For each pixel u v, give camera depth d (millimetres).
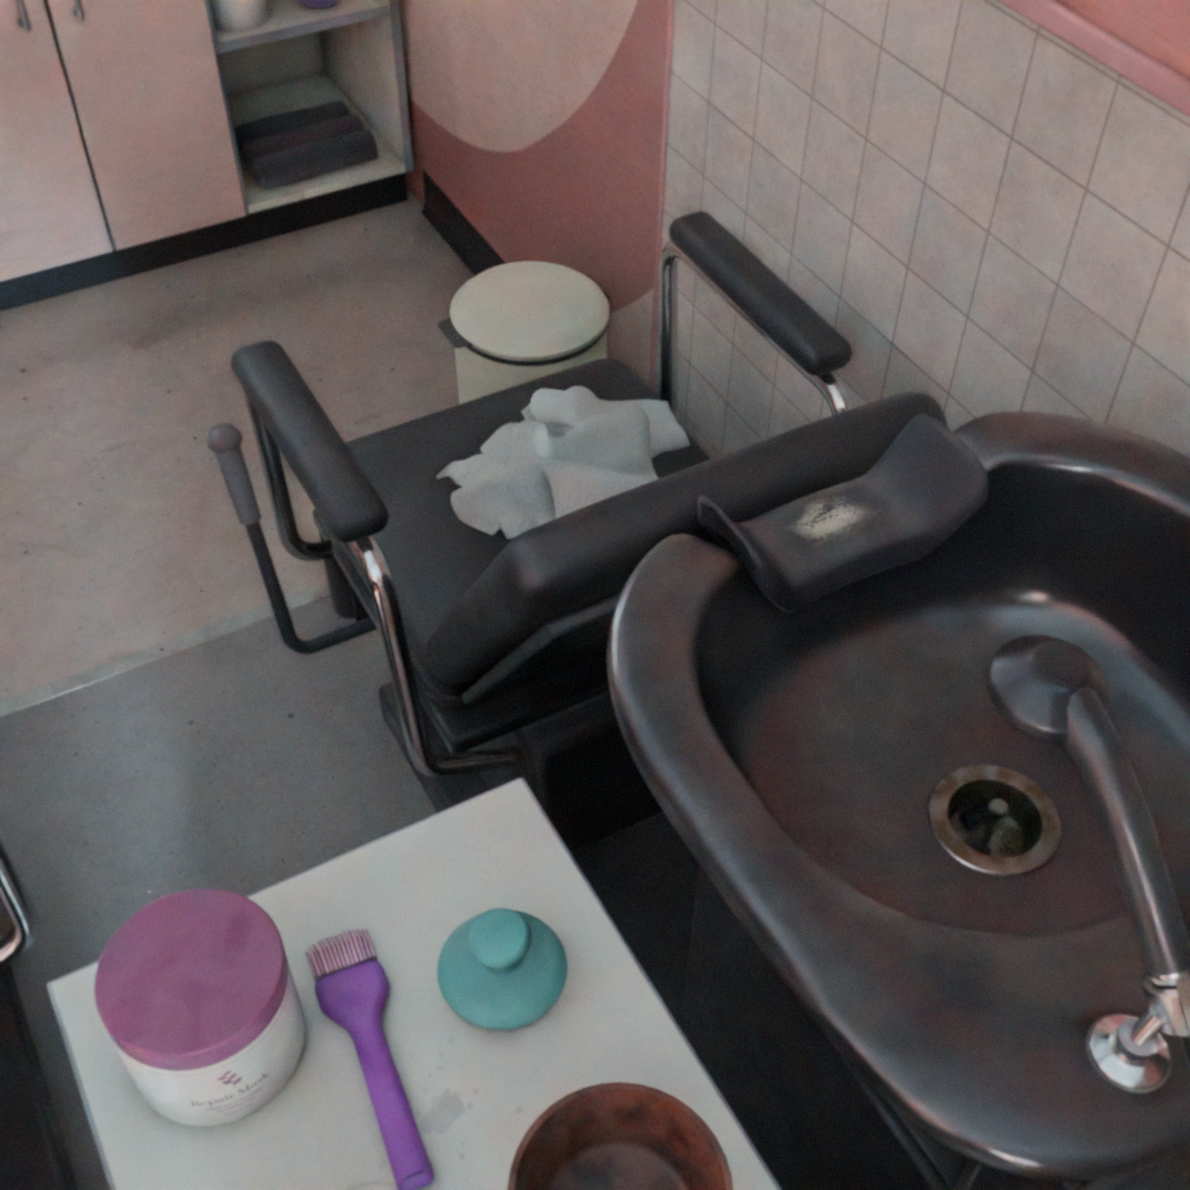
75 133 2572
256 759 2069
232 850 1963
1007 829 1118
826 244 1765
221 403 2620
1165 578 1144
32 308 2812
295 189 2904
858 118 1620
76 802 2014
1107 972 830
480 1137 829
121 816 1999
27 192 2600
